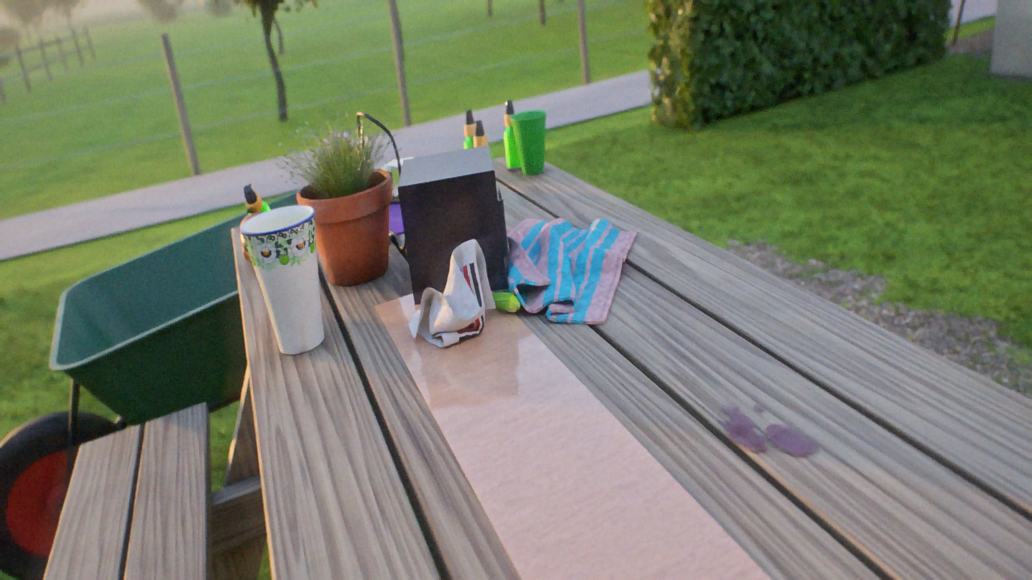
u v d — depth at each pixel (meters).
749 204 3.634
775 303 0.932
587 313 0.968
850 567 0.554
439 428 0.788
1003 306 2.482
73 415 1.755
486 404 0.814
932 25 5.723
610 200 1.373
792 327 0.874
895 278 2.758
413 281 1.065
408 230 1.044
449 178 1.029
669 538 0.602
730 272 1.029
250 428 1.396
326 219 1.120
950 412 0.698
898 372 0.765
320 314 1.003
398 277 1.183
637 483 0.666
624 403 0.782
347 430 0.808
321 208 1.115
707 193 3.833
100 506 1.327
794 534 0.590
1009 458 0.634
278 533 0.674
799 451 0.673
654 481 0.665
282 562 0.640
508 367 0.879
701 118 5.093
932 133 4.244
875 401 0.728
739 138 4.720
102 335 2.026
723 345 0.859
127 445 1.495
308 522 0.682
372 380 0.900
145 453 1.460
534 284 1.008
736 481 0.653
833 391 0.758
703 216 3.593
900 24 5.592
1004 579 0.529
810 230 3.261
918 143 4.092
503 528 0.638
